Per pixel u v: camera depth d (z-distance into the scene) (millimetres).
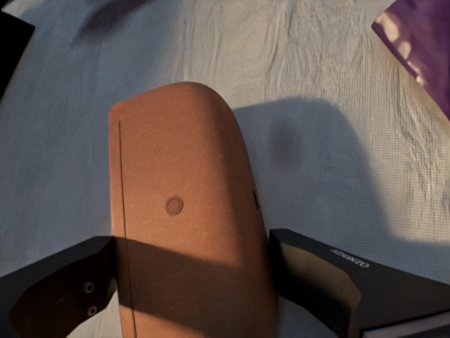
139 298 108
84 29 259
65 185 205
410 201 139
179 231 111
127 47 230
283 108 174
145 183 122
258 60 189
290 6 196
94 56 240
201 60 202
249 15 203
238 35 200
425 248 131
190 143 122
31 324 67
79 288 90
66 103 232
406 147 147
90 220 189
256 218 122
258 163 168
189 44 211
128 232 117
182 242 110
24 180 221
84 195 197
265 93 180
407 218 138
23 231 205
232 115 139
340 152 157
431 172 140
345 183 151
